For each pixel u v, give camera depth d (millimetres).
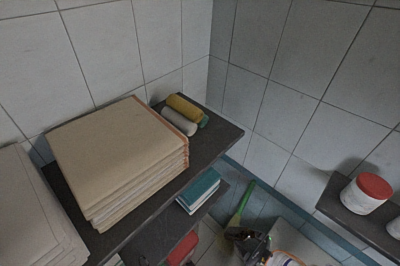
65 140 557
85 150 531
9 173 463
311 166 881
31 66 506
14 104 519
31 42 484
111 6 574
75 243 414
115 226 514
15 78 495
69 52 552
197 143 723
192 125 719
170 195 577
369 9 536
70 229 430
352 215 675
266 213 1277
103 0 552
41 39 495
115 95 724
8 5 430
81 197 435
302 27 661
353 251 935
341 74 644
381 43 549
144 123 609
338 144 753
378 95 604
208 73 1071
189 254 1529
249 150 1119
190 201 847
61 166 494
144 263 778
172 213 918
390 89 580
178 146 550
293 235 1106
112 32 611
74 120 623
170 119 761
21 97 522
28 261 342
